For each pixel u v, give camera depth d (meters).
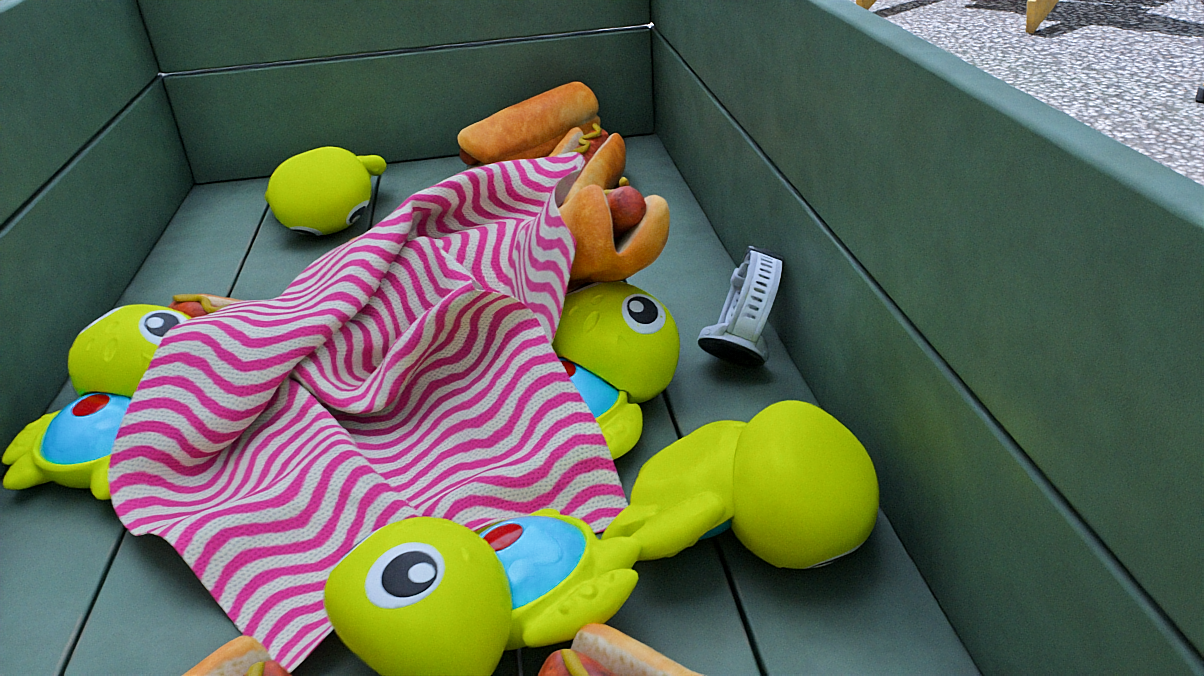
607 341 0.499
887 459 0.434
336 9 0.841
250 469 0.498
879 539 0.435
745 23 0.574
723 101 0.653
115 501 0.465
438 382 0.540
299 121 0.888
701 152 0.745
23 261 0.571
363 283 0.550
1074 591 0.292
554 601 0.362
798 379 0.552
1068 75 2.118
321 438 0.492
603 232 0.472
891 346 0.412
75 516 0.488
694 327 0.612
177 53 0.841
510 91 0.902
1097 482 0.272
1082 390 0.274
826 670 0.374
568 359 0.510
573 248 0.475
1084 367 0.271
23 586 0.446
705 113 0.714
